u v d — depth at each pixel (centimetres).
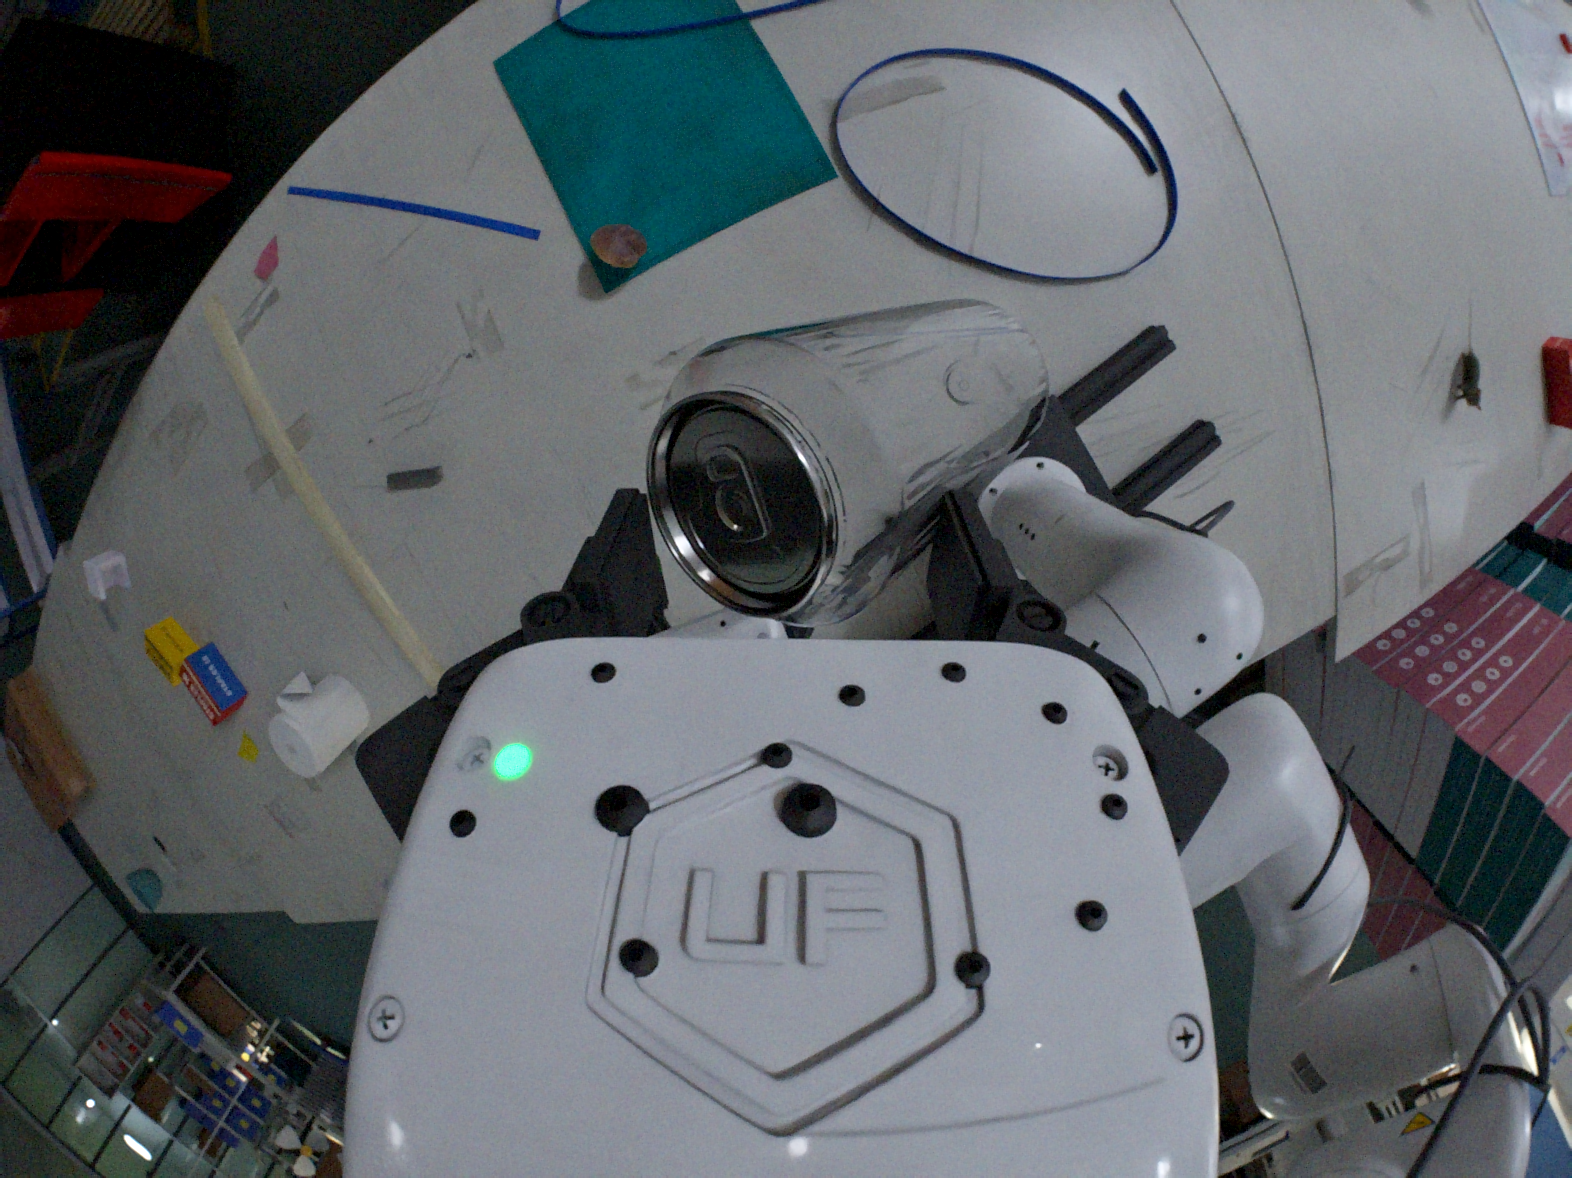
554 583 65.9
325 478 63.6
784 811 5.9
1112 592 29.4
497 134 47.5
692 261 52.1
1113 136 42.4
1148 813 5.8
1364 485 51.1
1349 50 28.5
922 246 49.7
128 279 102.1
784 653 7.9
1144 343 47.6
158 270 110.2
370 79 97.3
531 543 64.3
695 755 6.6
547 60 43.8
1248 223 43.0
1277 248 43.3
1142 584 28.1
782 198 48.9
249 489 65.2
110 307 121.2
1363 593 56.1
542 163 48.5
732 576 14.5
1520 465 42.8
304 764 65.1
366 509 64.6
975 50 40.1
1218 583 25.4
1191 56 36.4
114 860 142.4
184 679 71.9
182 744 90.8
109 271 96.2
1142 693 9.4
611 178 49.0
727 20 41.6
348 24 89.1
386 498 63.9
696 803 6.1
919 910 5.1
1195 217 44.2
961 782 6.2
